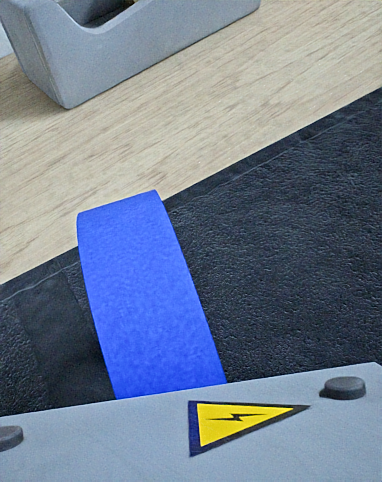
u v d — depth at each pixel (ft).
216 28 1.253
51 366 0.690
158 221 0.403
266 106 1.035
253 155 0.919
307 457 0.179
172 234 0.389
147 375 0.345
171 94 1.112
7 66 1.301
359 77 1.058
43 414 0.270
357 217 0.789
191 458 0.191
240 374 0.644
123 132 1.044
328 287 0.711
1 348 0.721
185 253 0.788
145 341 0.349
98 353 0.692
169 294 0.360
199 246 0.794
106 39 1.076
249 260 0.762
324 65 1.105
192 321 0.353
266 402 0.240
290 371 0.637
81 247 0.396
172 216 0.845
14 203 0.944
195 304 0.357
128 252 0.383
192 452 0.194
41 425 0.253
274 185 0.861
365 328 0.662
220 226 0.816
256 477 0.170
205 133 1.004
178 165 0.951
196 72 1.158
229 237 0.798
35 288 0.786
